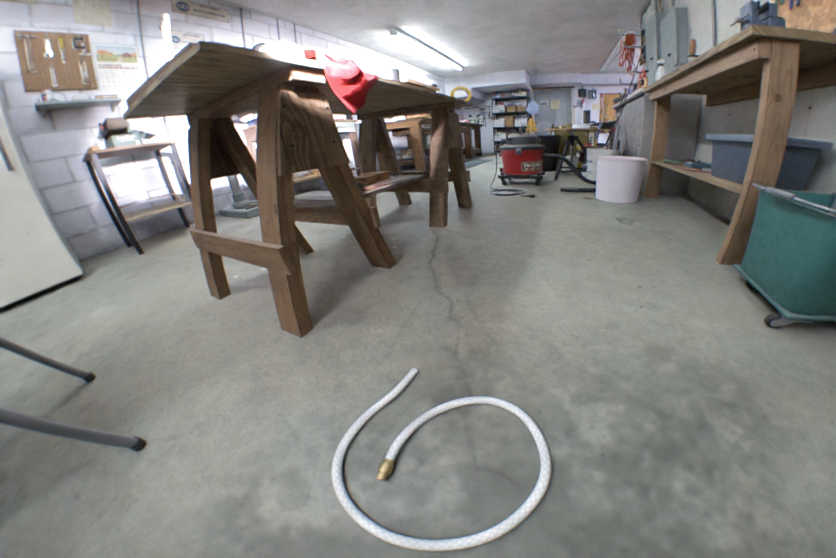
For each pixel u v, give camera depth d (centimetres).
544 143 289.4
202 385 39.0
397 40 311.5
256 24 182.1
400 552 16.4
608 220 126.1
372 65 347.0
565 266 84.6
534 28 286.4
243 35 174.3
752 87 85.0
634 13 219.4
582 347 49.8
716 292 60.7
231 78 42.1
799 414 23.9
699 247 88.7
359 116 135.2
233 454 26.6
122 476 17.8
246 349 50.8
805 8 45.5
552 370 44.9
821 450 17.4
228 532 15.4
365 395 41.0
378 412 37.5
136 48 108.2
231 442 28.6
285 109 45.9
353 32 266.6
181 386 37.7
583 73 524.7
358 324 61.4
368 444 31.4
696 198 156.1
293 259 54.0
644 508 18.8
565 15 242.9
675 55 149.3
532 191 200.2
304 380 43.6
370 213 77.8
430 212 130.3
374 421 35.7
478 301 69.3
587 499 21.6
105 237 117.8
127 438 22.2
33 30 53.0
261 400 37.8
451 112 120.1
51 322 48.7
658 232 106.6
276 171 48.1
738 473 19.4
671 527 15.7
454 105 116.9
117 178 121.6
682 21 134.4
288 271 51.5
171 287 77.5
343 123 254.8
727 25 93.4
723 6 90.7
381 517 20.7
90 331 48.6
